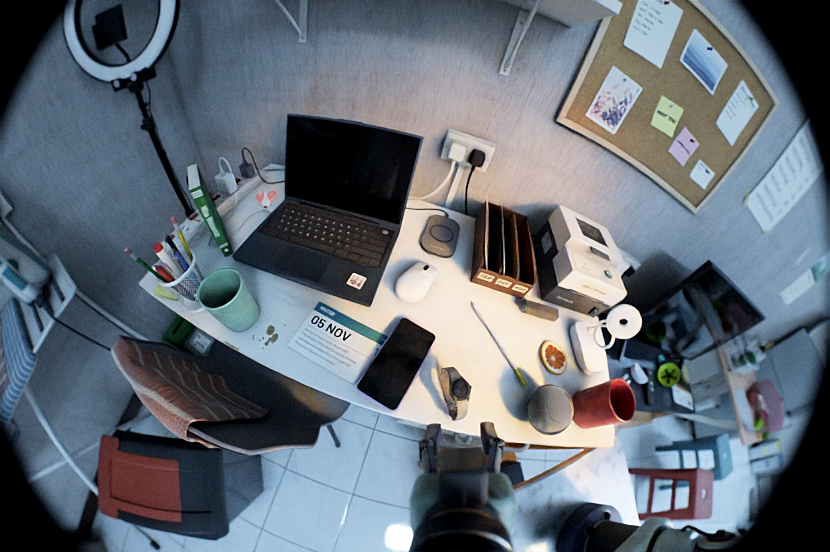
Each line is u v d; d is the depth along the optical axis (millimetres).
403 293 418
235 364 537
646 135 334
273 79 484
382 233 523
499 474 95
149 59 242
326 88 491
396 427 894
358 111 528
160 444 337
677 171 346
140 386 192
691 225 419
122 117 363
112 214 452
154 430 599
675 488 513
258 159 716
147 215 602
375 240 504
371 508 660
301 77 474
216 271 303
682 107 245
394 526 622
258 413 381
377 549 549
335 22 357
